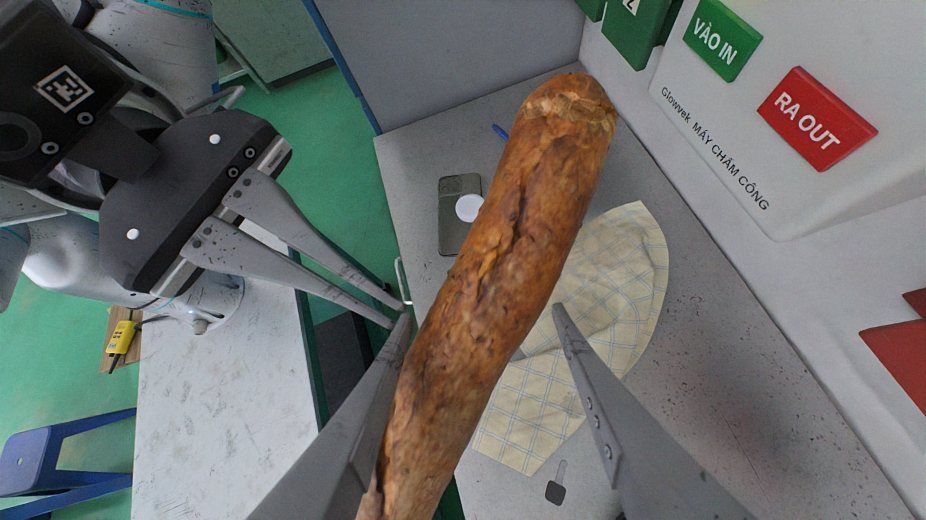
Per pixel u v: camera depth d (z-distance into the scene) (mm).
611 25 403
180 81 262
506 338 136
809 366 373
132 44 232
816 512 320
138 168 153
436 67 565
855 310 305
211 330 679
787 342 383
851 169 172
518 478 378
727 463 348
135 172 153
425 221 543
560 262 143
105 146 141
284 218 165
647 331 413
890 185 164
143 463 592
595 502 356
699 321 408
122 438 1417
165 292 164
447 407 132
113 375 1555
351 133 1912
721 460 350
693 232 453
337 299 157
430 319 150
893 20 138
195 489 557
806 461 337
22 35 99
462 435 137
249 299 692
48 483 1141
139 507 562
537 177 138
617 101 562
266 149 181
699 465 72
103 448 1414
